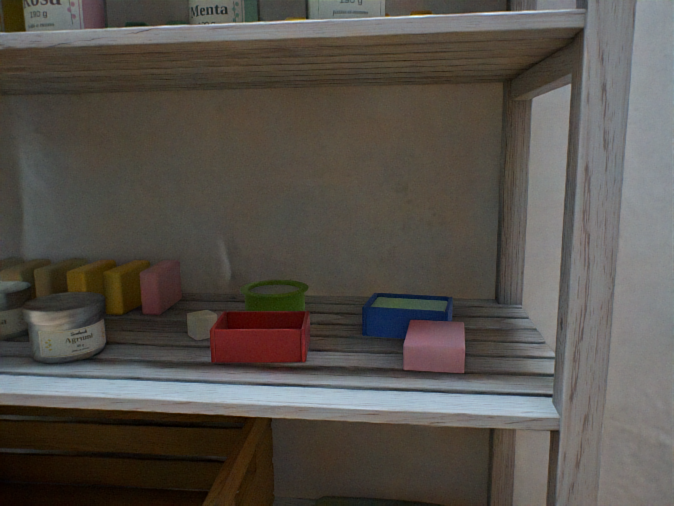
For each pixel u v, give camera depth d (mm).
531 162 740
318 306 731
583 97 383
